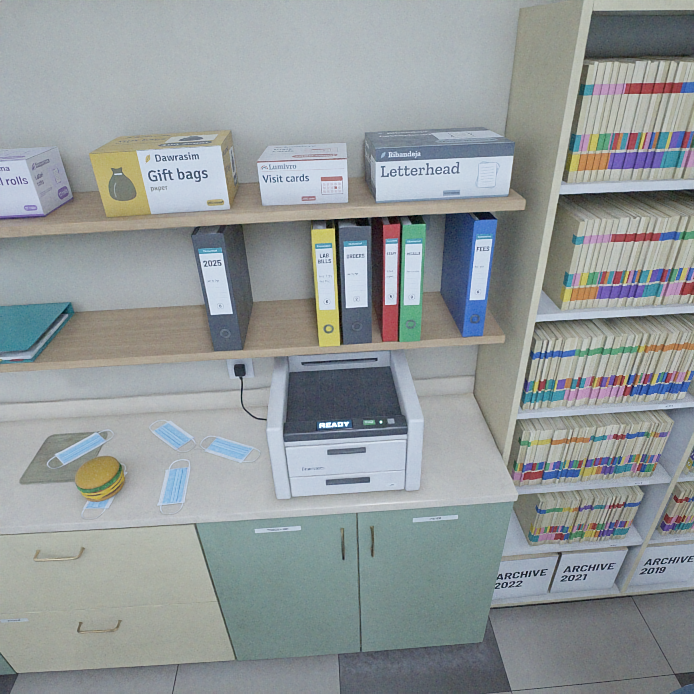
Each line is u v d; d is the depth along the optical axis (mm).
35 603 1529
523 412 1414
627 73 978
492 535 1472
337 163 1101
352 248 1163
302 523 1394
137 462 1519
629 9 900
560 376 1368
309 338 1336
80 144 1274
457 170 1108
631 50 1219
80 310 1522
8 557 1406
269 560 1474
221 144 1073
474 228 1158
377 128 1297
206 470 1482
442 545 1483
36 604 1532
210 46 1177
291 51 1193
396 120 1289
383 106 1269
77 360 1282
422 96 1262
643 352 1348
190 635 1668
